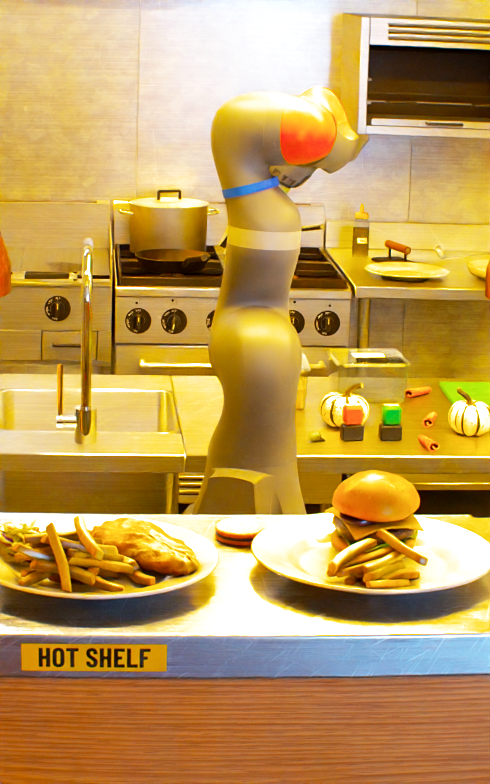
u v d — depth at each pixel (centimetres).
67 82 630.0
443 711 187.0
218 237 639.6
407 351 663.2
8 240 629.6
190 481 585.1
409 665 184.9
